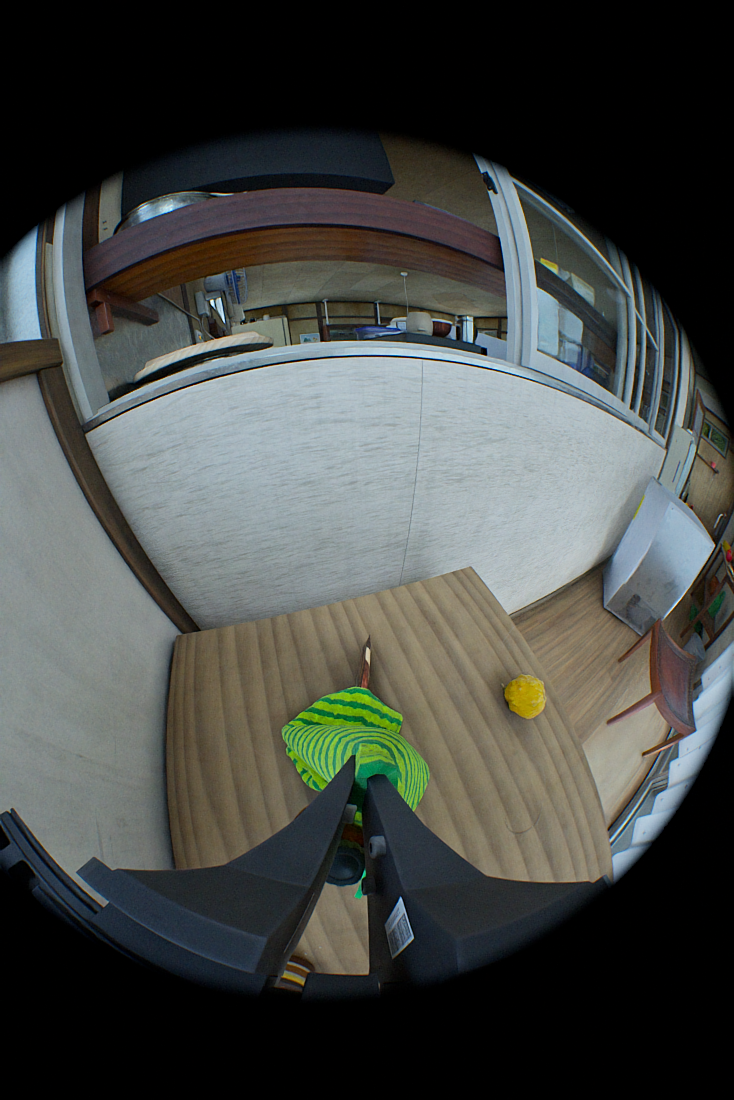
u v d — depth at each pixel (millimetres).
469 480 456
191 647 442
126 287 210
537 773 194
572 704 665
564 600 1069
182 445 315
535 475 475
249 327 2181
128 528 368
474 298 2118
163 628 443
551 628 975
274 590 556
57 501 211
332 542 498
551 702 265
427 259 273
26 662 129
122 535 347
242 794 253
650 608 598
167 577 469
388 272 1795
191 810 227
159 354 510
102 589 289
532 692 239
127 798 176
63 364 172
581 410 347
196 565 466
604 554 1053
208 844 189
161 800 232
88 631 241
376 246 249
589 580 1113
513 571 755
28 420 139
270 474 380
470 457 419
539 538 663
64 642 193
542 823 130
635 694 494
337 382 301
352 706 285
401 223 154
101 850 83
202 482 361
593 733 515
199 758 291
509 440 401
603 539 880
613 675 646
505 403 343
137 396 247
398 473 421
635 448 447
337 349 268
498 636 380
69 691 176
